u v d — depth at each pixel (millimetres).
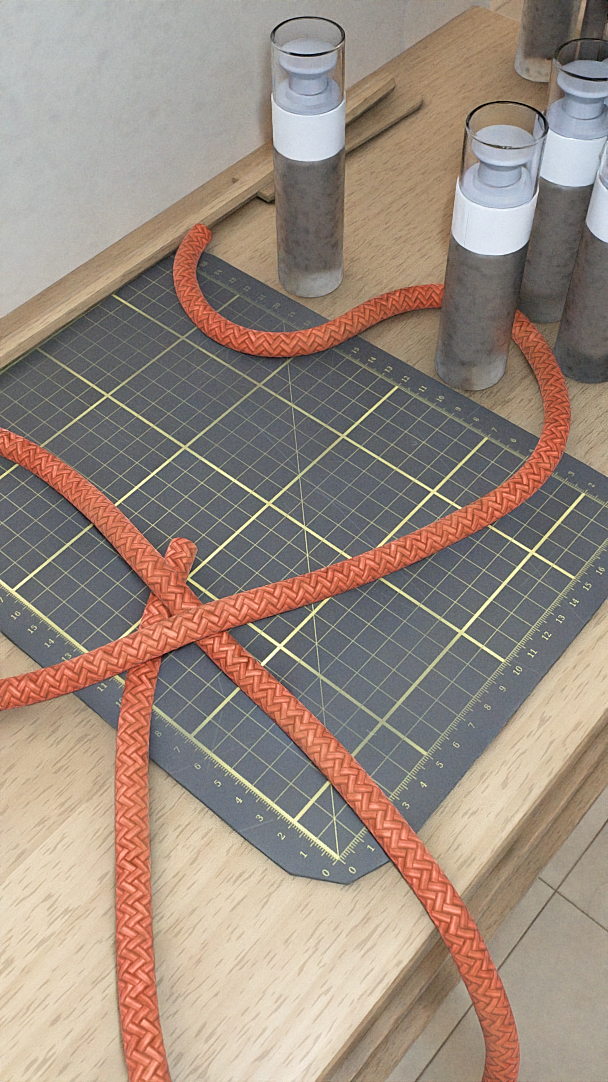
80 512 449
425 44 671
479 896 556
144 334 513
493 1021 348
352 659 404
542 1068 734
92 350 507
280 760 380
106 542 439
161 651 385
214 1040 328
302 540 438
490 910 724
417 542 422
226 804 371
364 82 637
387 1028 519
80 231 542
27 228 514
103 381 495
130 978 323
